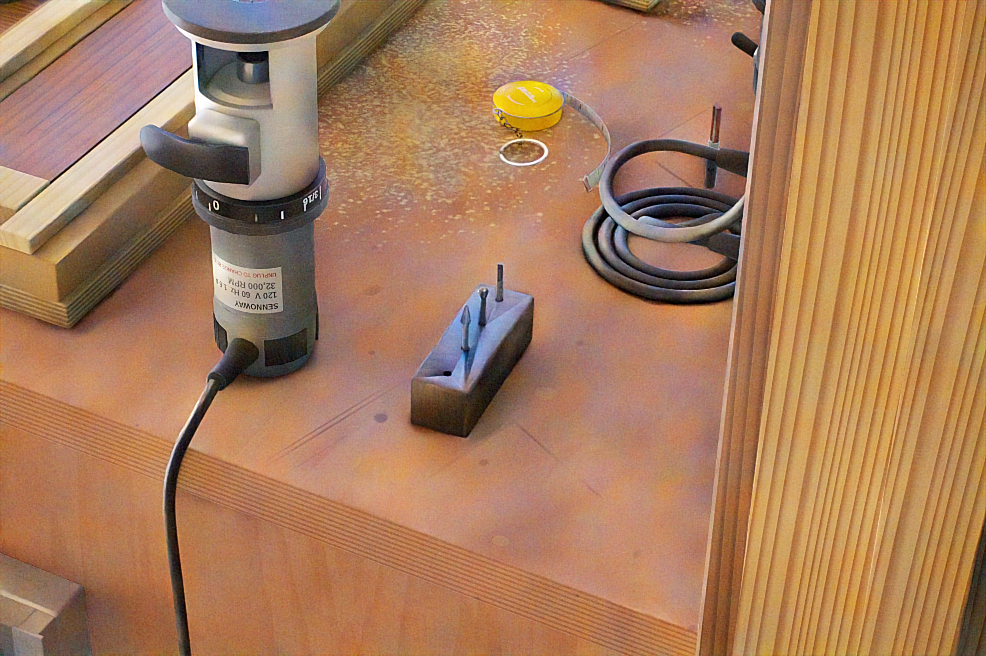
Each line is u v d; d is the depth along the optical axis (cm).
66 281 112.7
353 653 111.4
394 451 106.6
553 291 117.4
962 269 63.7
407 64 136.1
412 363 112.2
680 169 127.3
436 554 102.4
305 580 110.2
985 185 61.9
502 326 110.2
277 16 98.4
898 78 62.8
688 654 98.3
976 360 65.1
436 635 107.8
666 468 106.1
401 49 137.5
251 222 104.0
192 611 115.7
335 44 132.8
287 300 108.0
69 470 114.3
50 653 113.2
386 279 118.0
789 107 65.6
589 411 109.4
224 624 115.1
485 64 136.3
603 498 104.3
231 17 98.2
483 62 136.5
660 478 105.5
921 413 67.1
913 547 70.0
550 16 141.3
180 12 98.5
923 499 68.8
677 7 142.7
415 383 106.6
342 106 131.9
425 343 113.5
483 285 112.9
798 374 70.0
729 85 135.0
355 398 109.8
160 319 114.7
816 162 65.5
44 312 113.5
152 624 117.9
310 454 106.3
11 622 112.1
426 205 123.7
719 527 75.7
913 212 64.9
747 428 72.8
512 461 106.3
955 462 67.4
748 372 71.5
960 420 66.5
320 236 121.0
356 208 123.3
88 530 116.2
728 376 72.1
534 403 109.8
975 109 60.8
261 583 111.9
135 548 115.2
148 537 114.2
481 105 132.3
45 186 114.9
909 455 68.1
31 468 115.7
